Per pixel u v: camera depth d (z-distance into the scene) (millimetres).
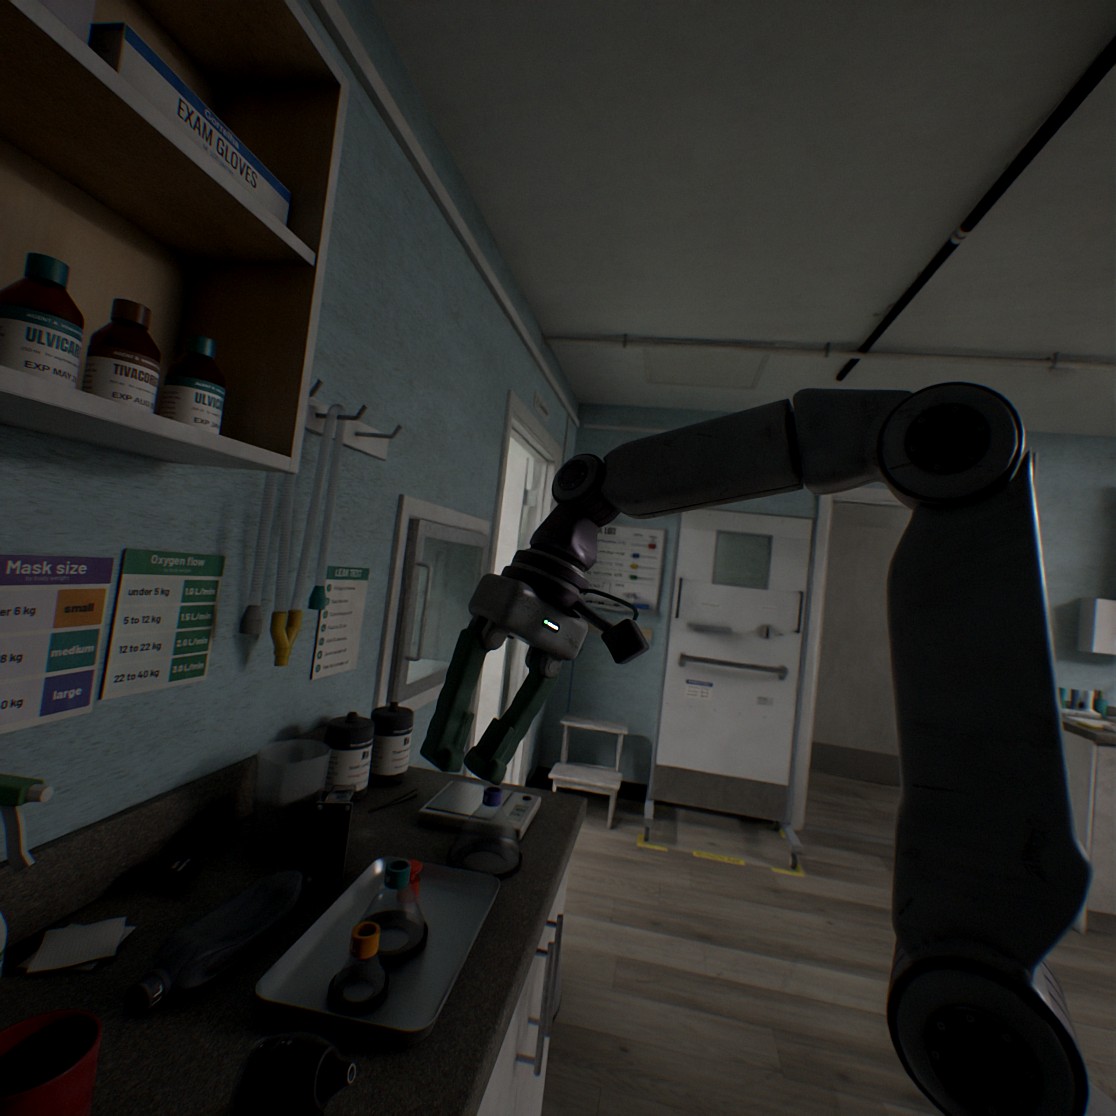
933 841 291
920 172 1447
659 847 2986
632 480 413
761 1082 1634
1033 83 1171
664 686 3278
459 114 1429
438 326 1605
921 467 304
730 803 3179
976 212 1528
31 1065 456
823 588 3474
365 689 1412
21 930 660
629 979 1991
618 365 3032
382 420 1361
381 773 1189
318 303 783
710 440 390
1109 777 2624
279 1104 330
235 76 790
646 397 3521
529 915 815
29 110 531
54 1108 410
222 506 911
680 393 3373
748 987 2016
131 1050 542
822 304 2158
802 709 3433
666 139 1433
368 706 1436
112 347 602
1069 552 3270
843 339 2430
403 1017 610
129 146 566
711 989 1986
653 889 2581
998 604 289
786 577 3207
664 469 401
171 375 690
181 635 853
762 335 2480
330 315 1129
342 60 1087
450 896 834
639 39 1174
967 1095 262
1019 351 2357
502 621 388
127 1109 487
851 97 1253
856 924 2481
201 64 776
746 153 1450
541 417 2833
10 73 488
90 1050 433
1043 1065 251
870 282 1972
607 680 3648
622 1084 1580
